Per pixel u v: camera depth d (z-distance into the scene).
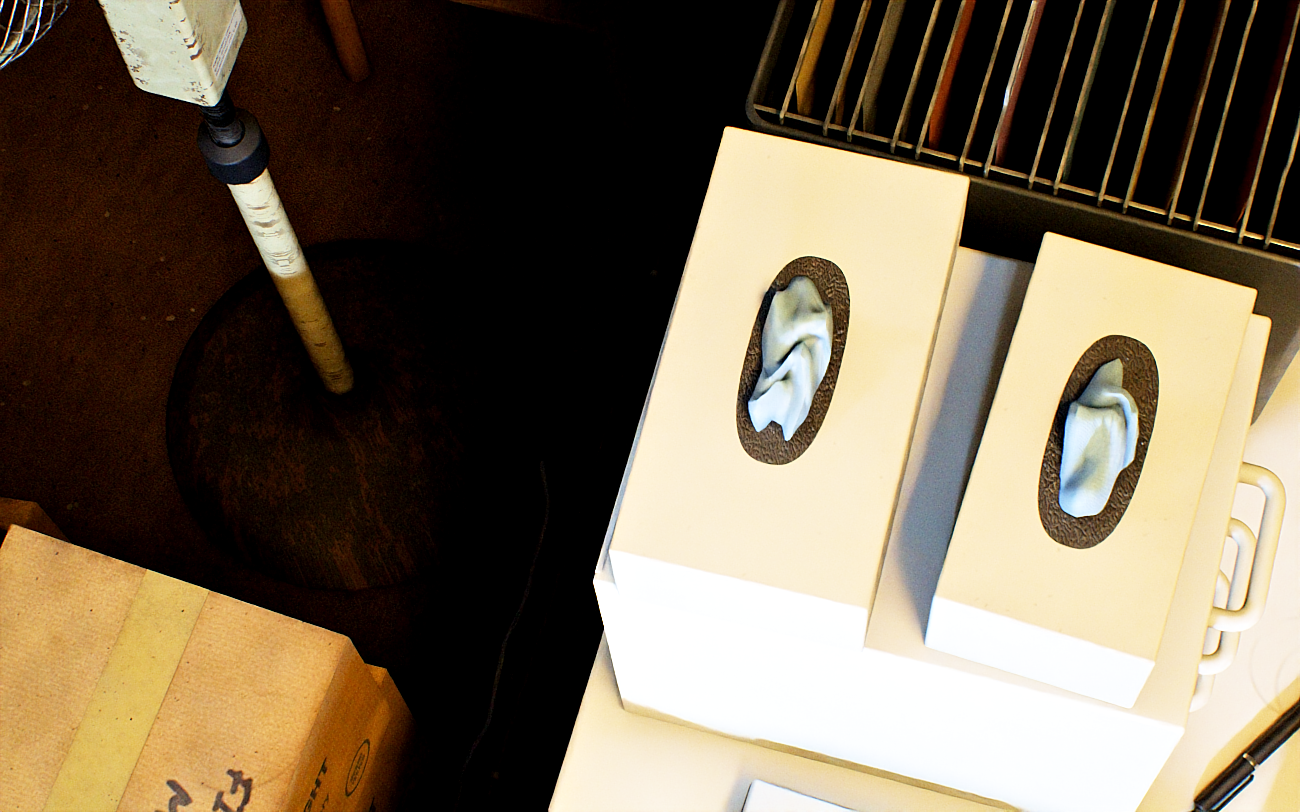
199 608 1.802
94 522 2.379
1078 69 1.669
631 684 1.463
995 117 1.659
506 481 2.355
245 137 1.852
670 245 2.453
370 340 2.381
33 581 1.814
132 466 2.397
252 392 2.374
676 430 1.229
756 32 2.529
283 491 2.341
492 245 2.461
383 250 2.439
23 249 2.480
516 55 2.531
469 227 2.468
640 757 1.527
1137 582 1.183
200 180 2.498
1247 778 1.507
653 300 2.433
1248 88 1.567
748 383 1.236
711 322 1.248
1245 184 1.394
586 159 2.488
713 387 1.236
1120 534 1.191
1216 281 1.233
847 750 1.470
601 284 2.441
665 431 1.229
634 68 2.355
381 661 2.321
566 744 2.287
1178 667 1.255
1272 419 1.584
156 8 1.609
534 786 2.275
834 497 1.214
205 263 2.467
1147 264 1.238
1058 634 1.176
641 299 2.434
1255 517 1.563
